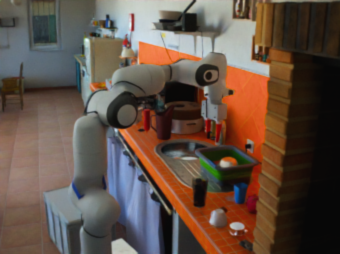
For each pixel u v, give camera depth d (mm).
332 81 1097
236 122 2840
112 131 4639
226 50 2915
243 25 2638
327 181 1205
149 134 3080
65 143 5566
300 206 1196
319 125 1125
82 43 9404
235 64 2799
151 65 1257
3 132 6016
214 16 3059
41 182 4256
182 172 2361
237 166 2133
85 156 1156
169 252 2526
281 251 1229
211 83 1411
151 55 4838
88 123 1145
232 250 1564
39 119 6797
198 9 3349
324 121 1128
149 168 2527
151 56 4841
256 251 1313
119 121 1132
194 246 2179
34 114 7130
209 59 1409
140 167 2661
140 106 3927
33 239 3152
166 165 2454
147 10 4889
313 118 1117
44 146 5419
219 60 1423
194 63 1402
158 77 1246
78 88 8912
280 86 1095
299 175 1157
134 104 1158
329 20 805
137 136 3025
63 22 9104
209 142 2912
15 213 3561
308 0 938
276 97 1133
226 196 2045
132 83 1186
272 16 1002
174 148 2922
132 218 2747
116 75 1198
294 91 1064
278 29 985
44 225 3378
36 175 4437
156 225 2327
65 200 2998
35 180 4302
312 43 866
